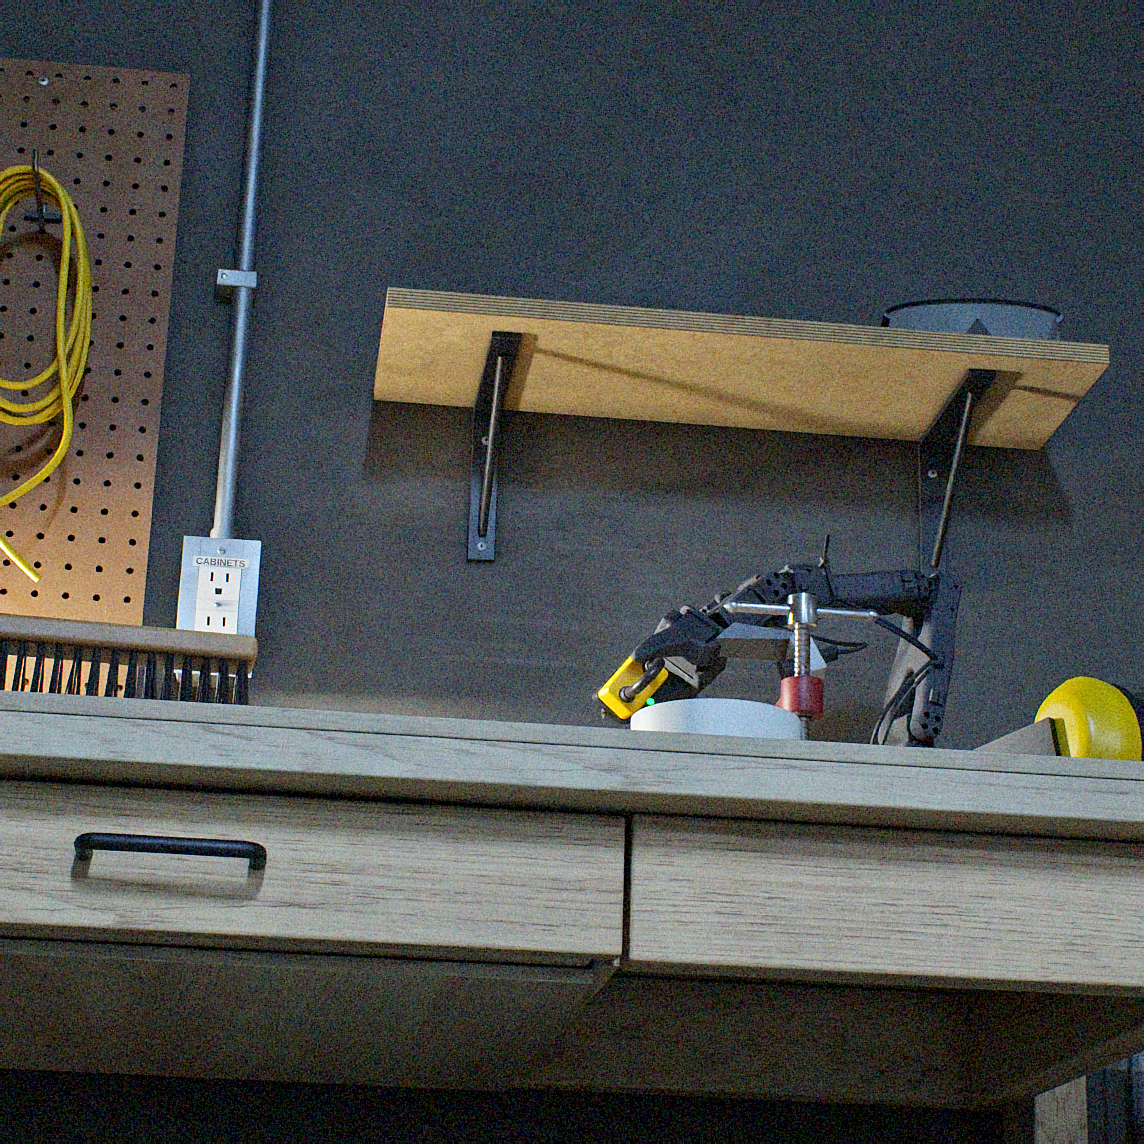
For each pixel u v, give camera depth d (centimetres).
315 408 225.3
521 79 238.2
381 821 152.2
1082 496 231.9
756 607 182.5
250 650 156.3
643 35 241.3
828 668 223.6
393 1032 175.7
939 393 220.8
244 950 153.6
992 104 243.7
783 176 238.4
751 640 195.0
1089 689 168.3
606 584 223.5
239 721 148.5
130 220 226.1
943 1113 212.5
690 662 194.4
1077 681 169.6
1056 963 154.6
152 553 219.3
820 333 211.5
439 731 149.8
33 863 148.9
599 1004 207.0
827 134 240.4
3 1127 202.8
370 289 229.6
